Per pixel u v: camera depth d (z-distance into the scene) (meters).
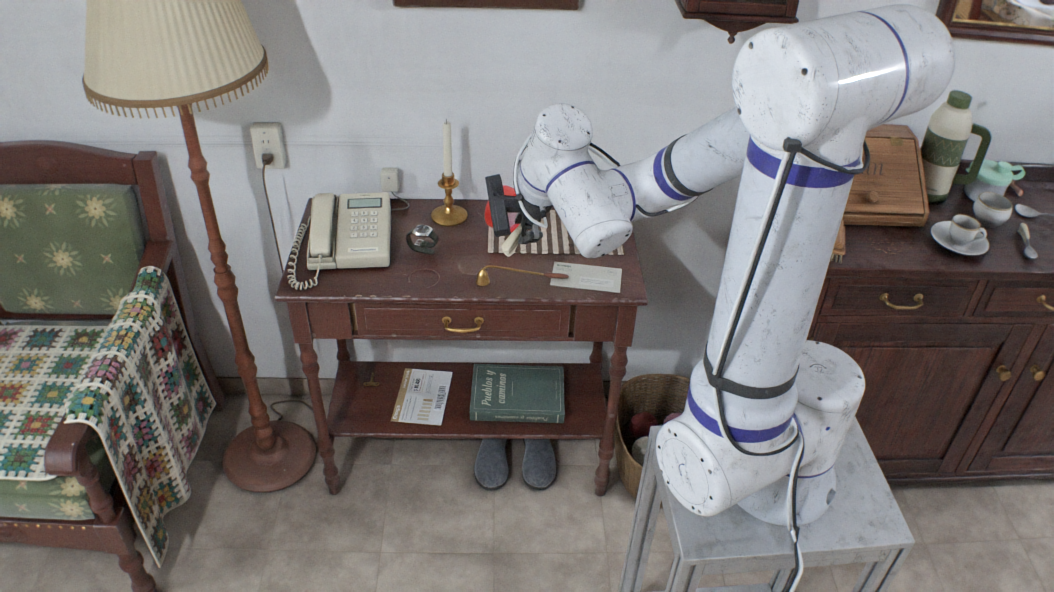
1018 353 2.011
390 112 2.024
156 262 2.059
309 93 1.985
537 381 2.365
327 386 2.602
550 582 2.135
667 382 2.526
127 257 2.072
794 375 1.137
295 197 2.170
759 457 1.190
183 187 2.139
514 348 2.531
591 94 2.009
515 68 1.961
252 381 2.201
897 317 1.922
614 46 1.932
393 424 2.264
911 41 0.888
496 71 1.964
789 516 1.277
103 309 2.152
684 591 1.430
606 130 2.072
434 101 2.009
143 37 1.454
